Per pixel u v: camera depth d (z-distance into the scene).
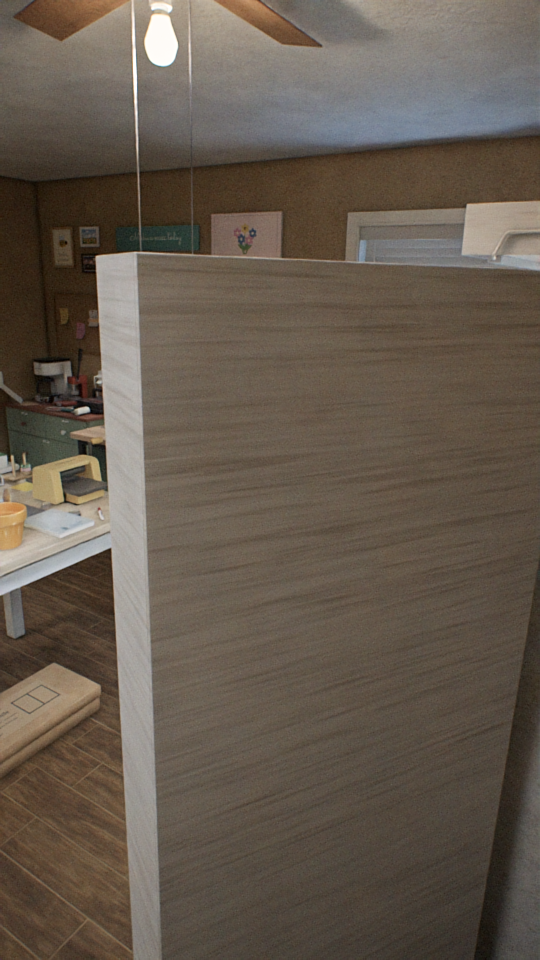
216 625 0.541
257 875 0.650
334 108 2.515
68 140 3.227
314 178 3.494
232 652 0.557
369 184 3.338
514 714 0.849
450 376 0.585
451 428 0.603
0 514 2.157
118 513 0.563
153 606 0.508
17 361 4.808
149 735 0.554
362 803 0.695
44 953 1.730
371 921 0.764
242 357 0.484
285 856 0.662
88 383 4.864
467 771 0.770
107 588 3.772
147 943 0.674
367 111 2.547
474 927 0.880
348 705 0.643
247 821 0.622
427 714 0.705
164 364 0.458
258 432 0.509
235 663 0.562
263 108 2.541
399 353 0.551
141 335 0.444
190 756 0.567
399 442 0.579
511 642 0.739
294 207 3.599
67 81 2.254
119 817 2.172
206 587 0.526
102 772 2.368
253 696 0.582
